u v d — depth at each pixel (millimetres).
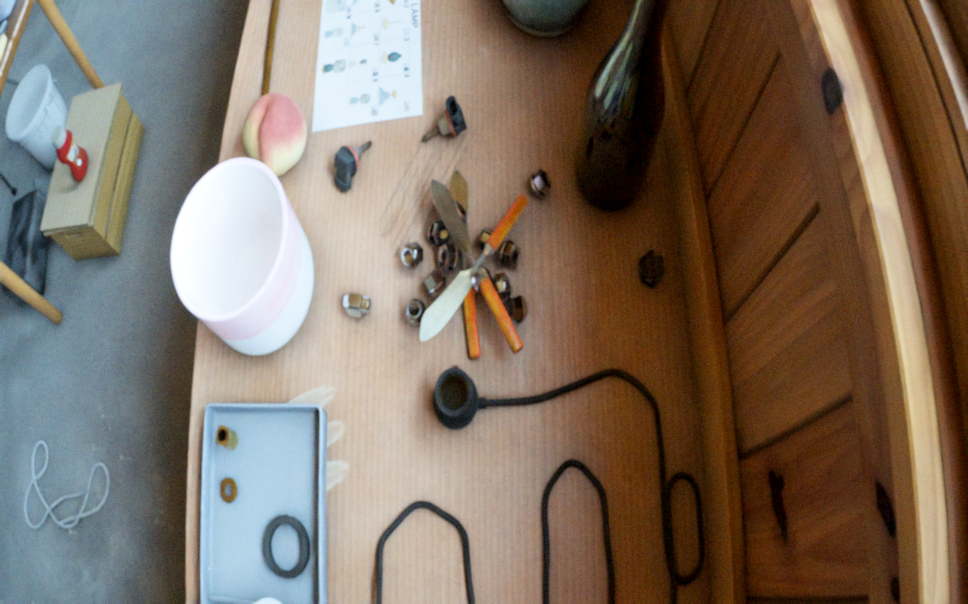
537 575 549
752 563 474
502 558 554
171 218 1637
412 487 575
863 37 298
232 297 626
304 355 616
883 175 269
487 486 575
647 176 676
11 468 1380
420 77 719
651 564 549
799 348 401
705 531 556
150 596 1300
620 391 602
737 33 481
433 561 554
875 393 282
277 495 568
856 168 275
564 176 676
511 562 553
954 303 235
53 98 1566
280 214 623
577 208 664
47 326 1532
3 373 1478
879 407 277
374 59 729
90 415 1447
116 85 1548
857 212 277
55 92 1603
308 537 553
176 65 1822
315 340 621
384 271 643
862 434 295
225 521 558
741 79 484
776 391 442
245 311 502
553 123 698
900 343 240
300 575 544
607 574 547
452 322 626
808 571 369
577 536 559
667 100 661
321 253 650
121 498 1378
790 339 417
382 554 548
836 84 288
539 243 652
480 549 557
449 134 694
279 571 536
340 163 648
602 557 553
